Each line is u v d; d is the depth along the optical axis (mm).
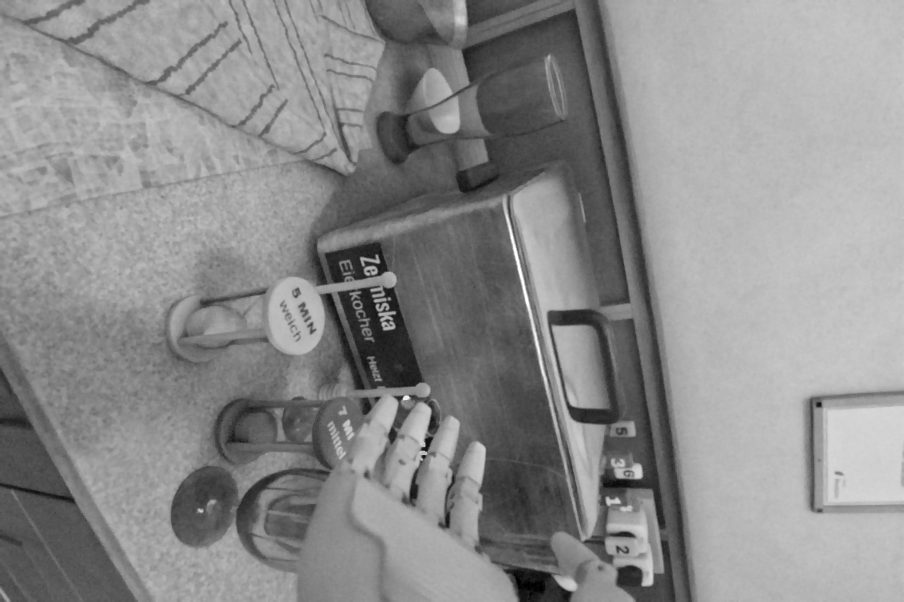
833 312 705
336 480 182
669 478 881
